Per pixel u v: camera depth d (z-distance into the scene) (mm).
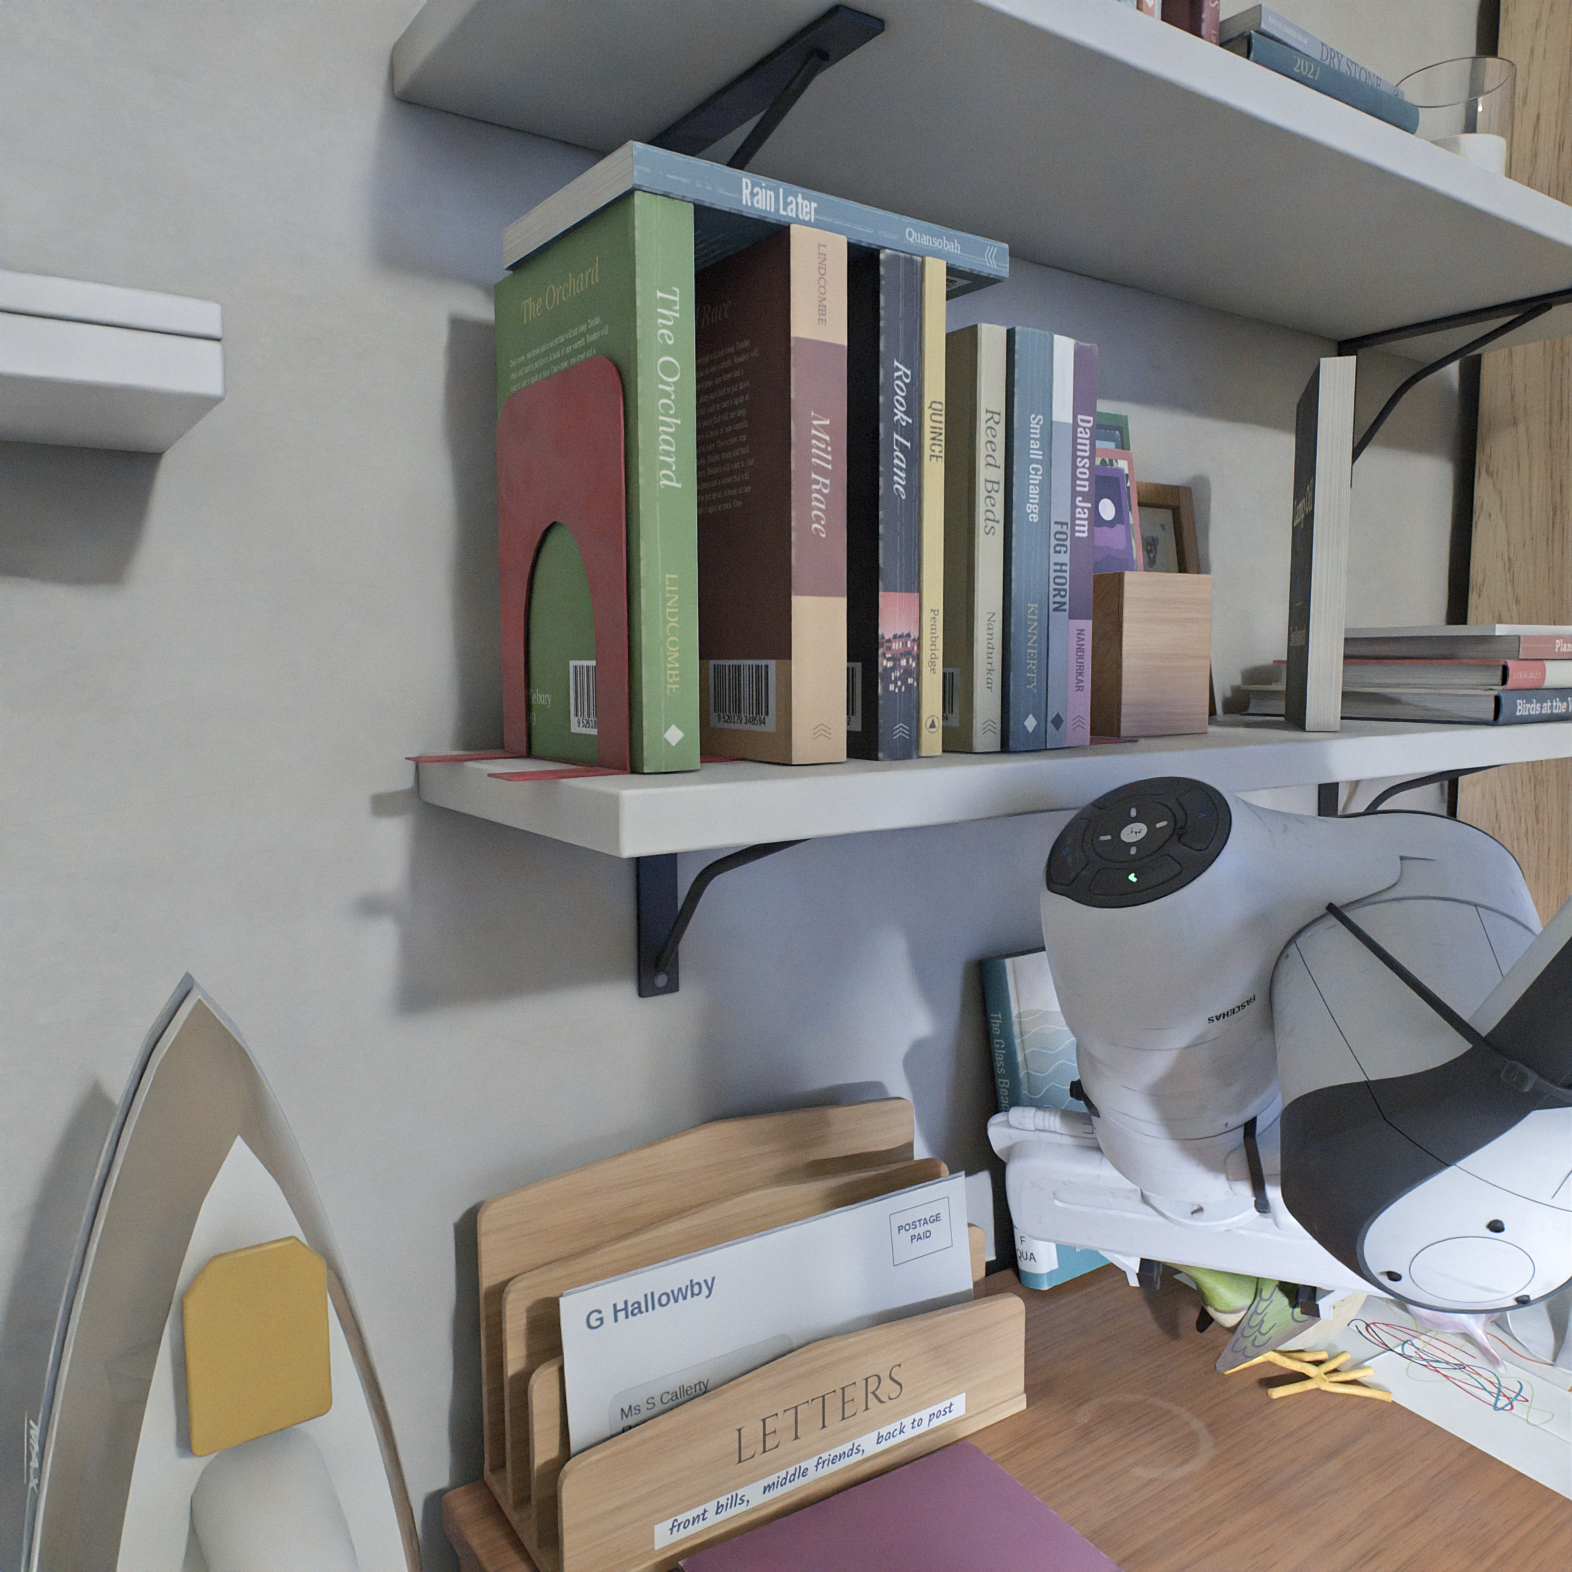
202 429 490
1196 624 652
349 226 515
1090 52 482
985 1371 610
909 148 572
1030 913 787
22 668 462
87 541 471
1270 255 727
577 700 478
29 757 466
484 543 560
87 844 479
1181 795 457
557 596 487
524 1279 536
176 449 485
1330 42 891
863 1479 569
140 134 469
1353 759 626
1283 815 456
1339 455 653
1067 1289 744
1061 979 478
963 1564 494
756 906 664
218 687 501
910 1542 506
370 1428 354
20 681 462
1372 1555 523
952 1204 624
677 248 425
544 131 553
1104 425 683
